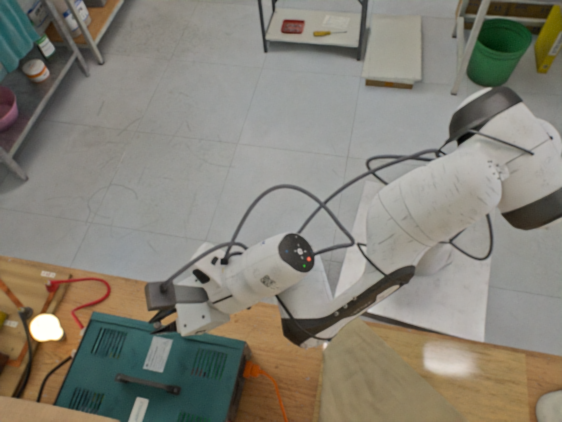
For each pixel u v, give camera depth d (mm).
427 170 613
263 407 1005
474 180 571
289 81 2643
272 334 1089
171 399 929
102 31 2779
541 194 601
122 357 981
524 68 2568
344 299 690
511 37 2456
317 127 2443
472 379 1005
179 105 2602
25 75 2529
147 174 2354
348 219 2131
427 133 2369
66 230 2207
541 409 945
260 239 2107
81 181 2360
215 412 910
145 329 1007
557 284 1898
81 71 2743
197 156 2394
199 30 2948
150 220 2204
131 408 925
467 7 2655
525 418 957
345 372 1027
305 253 702
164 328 868
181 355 975
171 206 2239
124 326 1018
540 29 2670
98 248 2142
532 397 978
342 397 999
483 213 594
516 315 1842
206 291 774
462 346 1043
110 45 2930
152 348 987
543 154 601
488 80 2460
